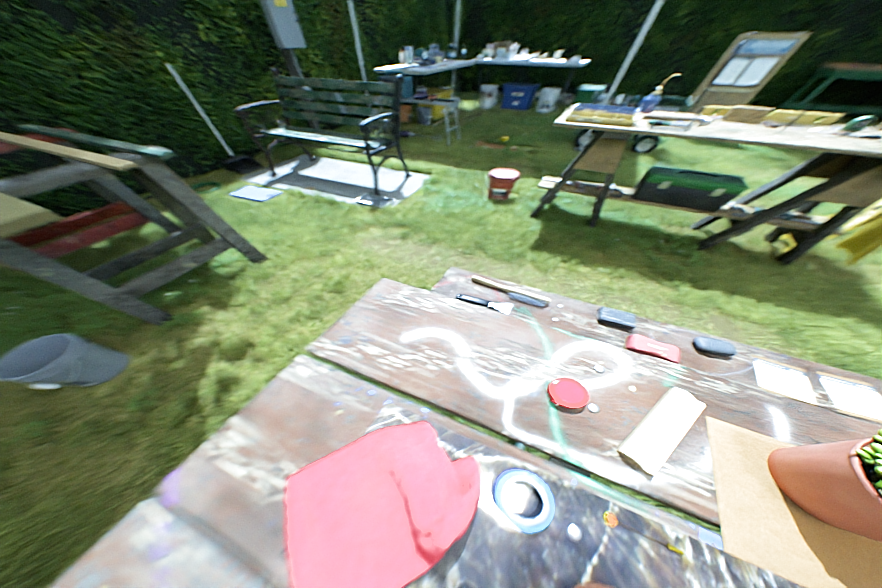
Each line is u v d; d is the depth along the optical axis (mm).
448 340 414
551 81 4960
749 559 243
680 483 284
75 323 1282
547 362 387
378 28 3486
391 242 1793
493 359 390
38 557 729
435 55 3875
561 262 1638
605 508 269
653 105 1483
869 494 216
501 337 418
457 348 404
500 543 251
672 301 1394
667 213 2020
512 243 1769
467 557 244
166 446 922
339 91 3455
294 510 266
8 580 673
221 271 1573
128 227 1618
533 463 327
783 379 662
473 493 242
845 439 314
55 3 1574
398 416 333
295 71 2627
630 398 384
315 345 408
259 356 1167
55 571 699
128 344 1218
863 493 219
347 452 300
